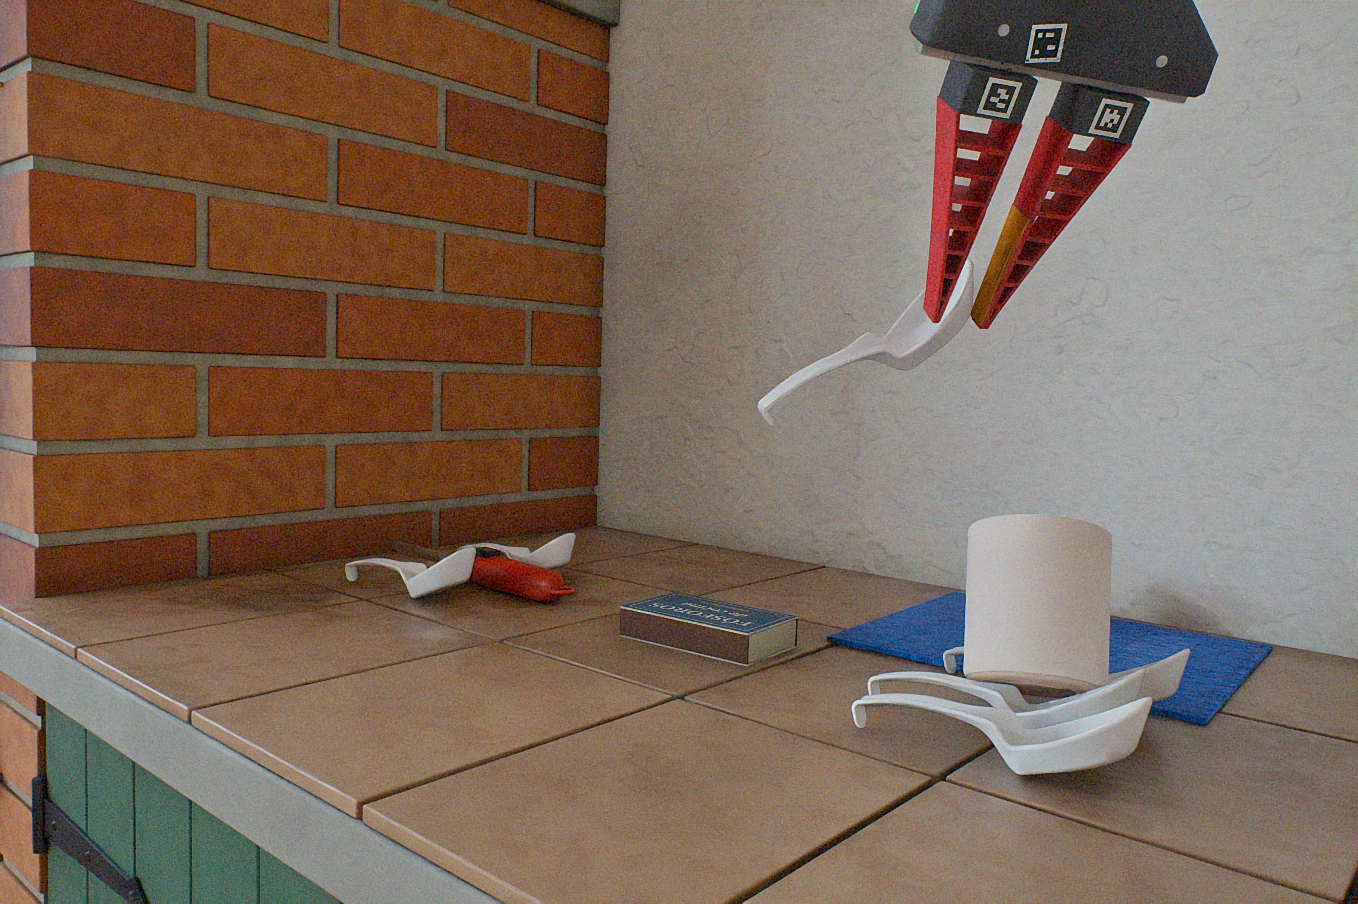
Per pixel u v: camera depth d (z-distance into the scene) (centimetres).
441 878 40.2
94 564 82.5
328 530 98.1
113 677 62.1
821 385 104.1
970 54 49.5
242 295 90.1
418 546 96.4
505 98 110.7
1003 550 56.7
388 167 100.1
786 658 69.4
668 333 117.5
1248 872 40.9
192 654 65.5
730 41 110.1
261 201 91.0
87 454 81.6
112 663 63.1
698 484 115.3
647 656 68.5
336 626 73.6
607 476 124.8
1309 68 75.2
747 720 56.6
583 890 37.5
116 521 83.5
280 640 69.5
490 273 110.6
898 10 96.9
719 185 111.8
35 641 70.8
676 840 41.8
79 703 65.5
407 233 102.3
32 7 76.2
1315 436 75.8
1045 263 88.5
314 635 71.0
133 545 84.7
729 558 106.1
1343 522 74.8
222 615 75.8
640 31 118.6
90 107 79.8
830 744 53.8
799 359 105.7
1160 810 46.3
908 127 96.6
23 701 82.1
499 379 112.6
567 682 62.3
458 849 40.4
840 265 102.1
